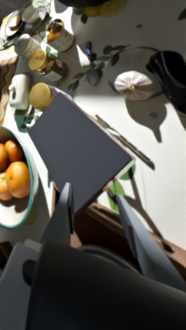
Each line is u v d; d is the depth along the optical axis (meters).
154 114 0.261
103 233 0.247
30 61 0.440
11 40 0.800
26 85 0.522
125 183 0.255
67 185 0.124
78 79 0.406
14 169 0.370
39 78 0.529
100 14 0.435
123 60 0.336
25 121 0.499
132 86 0.261
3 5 1.836
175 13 0.295
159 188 0.224
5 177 0.411
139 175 0.246
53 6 0.643
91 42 0.420
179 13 0.290
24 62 0.645
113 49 0.363
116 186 0.262
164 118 0.249
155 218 0.216
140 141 0.261
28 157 0.349
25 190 0.346
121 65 0.335
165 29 0.298
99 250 0.224
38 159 0.403
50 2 0.668
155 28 0.312
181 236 0.195
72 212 0.104
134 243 0.083
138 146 0.260
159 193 0.222
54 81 0.448
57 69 0.412
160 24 0.308
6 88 0.667
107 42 0.383
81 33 0.462
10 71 0.699
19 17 0.816
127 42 0.344
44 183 0.364
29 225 0.352
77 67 0.424
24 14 0.700
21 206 0.361
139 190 0.239
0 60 0.843
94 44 0.410
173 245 0.191
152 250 0.068
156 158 0.239
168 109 0.250
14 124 0.535
